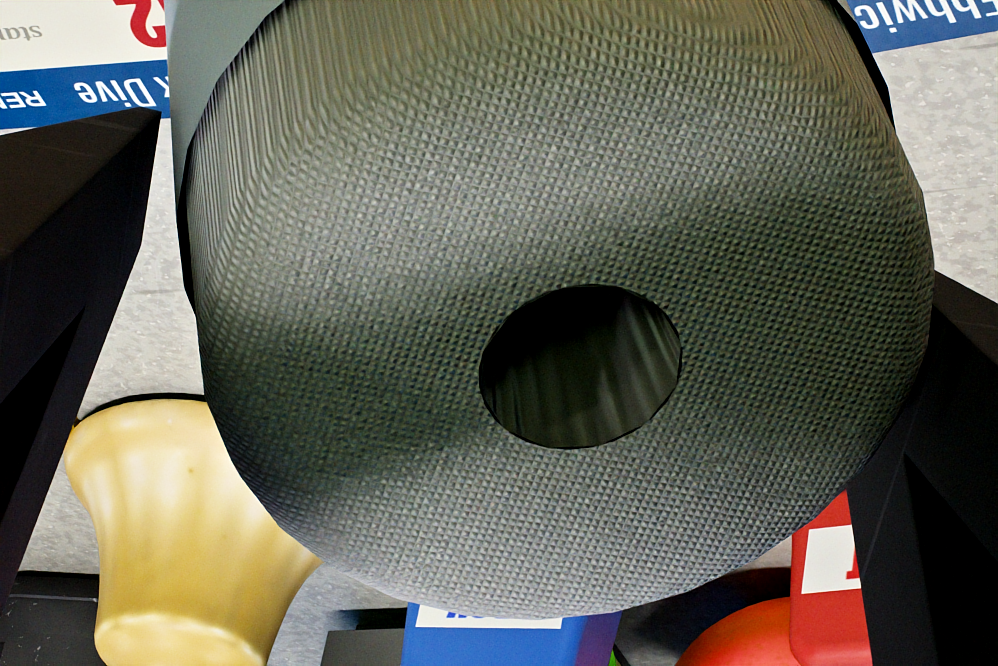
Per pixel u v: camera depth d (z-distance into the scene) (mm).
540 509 153
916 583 156
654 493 154
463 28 137
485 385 149
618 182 140
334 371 145
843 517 557
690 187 141
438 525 153
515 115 136
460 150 137
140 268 598
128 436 644
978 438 150
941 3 470
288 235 140
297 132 139
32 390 152
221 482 639
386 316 143
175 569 634
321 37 143
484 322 144
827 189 142
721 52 137
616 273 143
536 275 143
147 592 632
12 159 149
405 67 137
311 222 139
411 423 148
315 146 138
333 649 714
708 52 137
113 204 159
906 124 505
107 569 646
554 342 157
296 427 147
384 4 142
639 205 141
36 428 150
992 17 471
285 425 147
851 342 149
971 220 527
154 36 520
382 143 137
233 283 142
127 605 633
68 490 698
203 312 146
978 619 154
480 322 144
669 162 139
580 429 152
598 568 157
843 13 168
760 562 662
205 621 629
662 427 151
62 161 152
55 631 724
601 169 139
